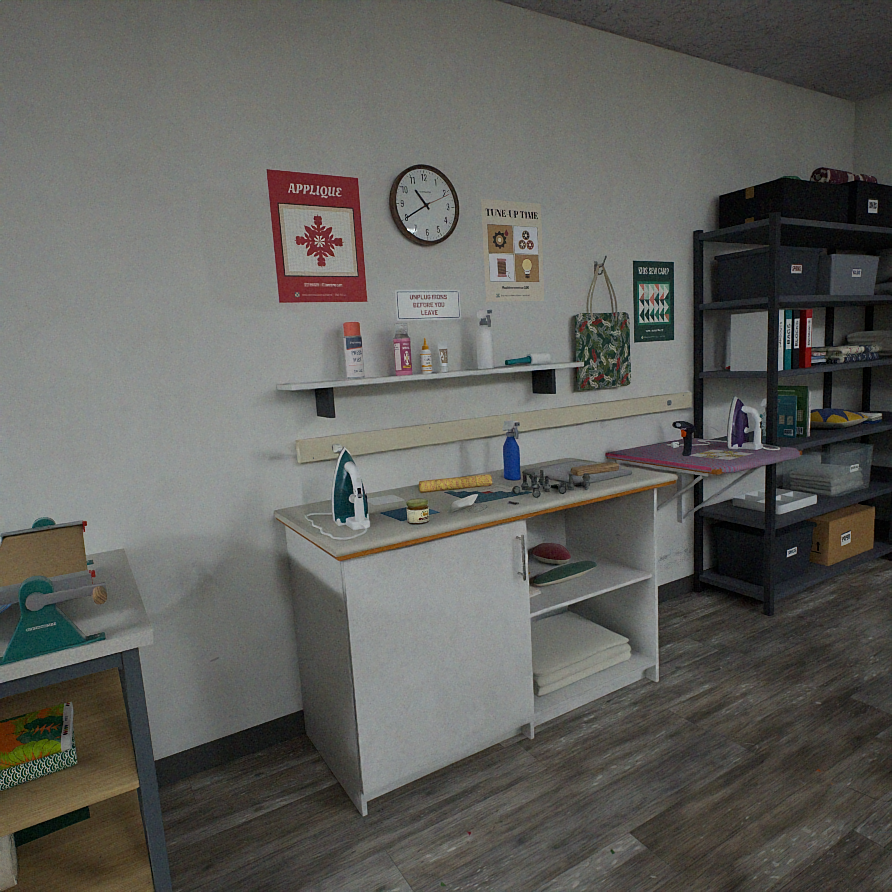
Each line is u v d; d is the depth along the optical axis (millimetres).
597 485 2372
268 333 2233
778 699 2489
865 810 1890
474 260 2645
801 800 1946
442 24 2466
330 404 2229
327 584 1991
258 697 2342
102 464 2003
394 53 2375
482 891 1687
